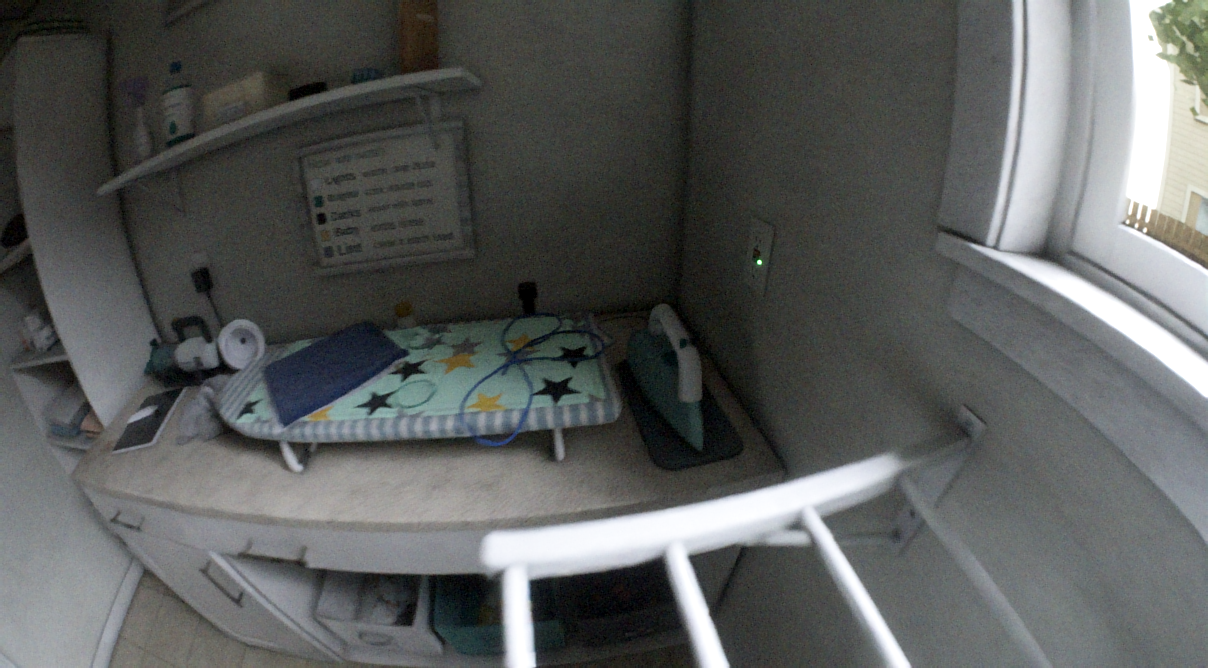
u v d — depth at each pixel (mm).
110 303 491
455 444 597
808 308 503
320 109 548
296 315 835
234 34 467
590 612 1032
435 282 893
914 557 311
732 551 713
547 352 632
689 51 758
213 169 600
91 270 410
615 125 814
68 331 329
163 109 385
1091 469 143
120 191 487
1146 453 96
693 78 769
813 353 499
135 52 334
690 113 816
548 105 764
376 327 664
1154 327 120
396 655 818
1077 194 193
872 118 335
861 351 407
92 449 354
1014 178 198
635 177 879
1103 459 134
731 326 746
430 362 597
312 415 463
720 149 702
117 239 503
